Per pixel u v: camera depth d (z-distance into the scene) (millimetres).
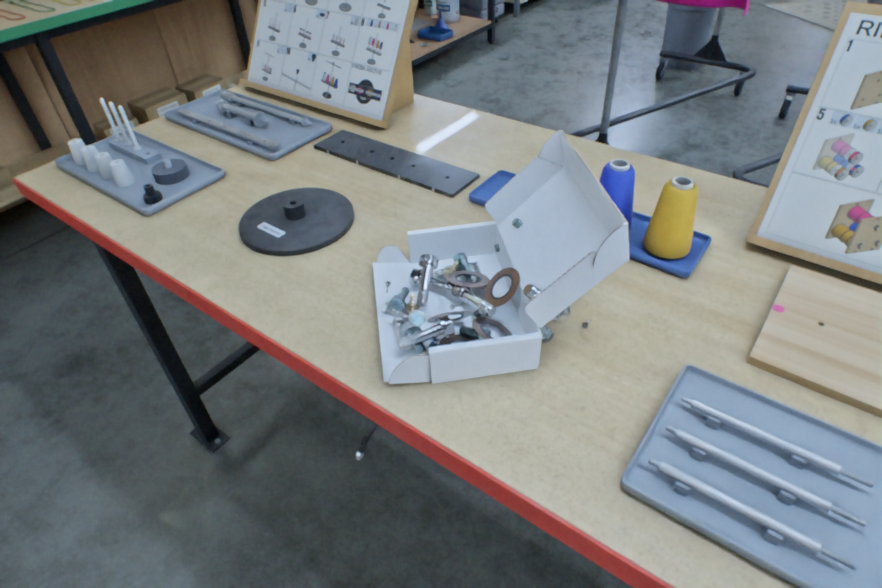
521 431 591
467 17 4089
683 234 761
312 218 883
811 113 753
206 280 800
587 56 3849
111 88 2801
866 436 569
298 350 691
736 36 4053
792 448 541
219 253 847
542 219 715
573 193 695
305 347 694
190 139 1145
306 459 1566
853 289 717
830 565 473
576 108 3224
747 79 3116
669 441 570
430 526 1408
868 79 717
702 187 934
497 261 803
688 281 759
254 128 1162
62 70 2051
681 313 713
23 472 1566
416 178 975
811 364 627
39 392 1783
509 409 613
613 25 4338
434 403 623
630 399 616
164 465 1567
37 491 1520
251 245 843
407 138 1109
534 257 691
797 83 3383
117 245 875
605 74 3594
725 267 778
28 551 1395
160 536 1413
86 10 1990
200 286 790
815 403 602
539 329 630
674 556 488
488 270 788
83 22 2055
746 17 4379
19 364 1878
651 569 481
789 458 550
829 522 501
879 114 715
